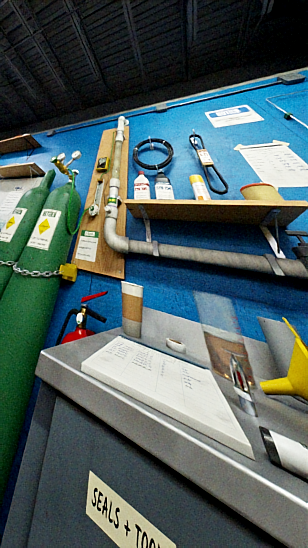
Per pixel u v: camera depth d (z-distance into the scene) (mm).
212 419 167
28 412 492
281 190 668
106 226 745
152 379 215
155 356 298
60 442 174
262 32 1635
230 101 1217
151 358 284
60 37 2037
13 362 449
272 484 125
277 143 825
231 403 222
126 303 460
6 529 156
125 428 164
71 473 159
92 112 2478
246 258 512
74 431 176
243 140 918
